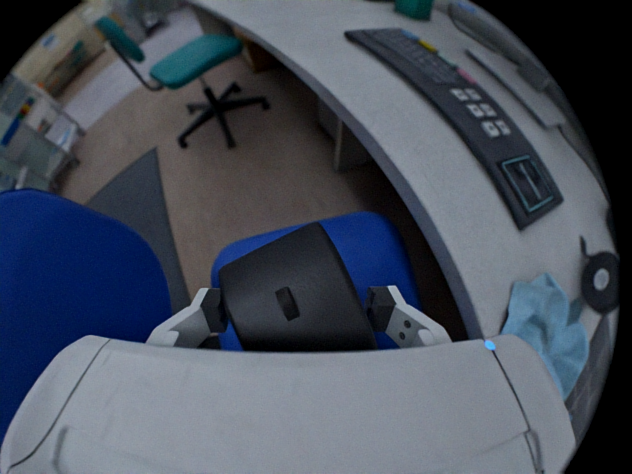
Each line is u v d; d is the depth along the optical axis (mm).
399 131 203
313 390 53
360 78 226
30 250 118
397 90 213
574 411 94
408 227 896
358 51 238
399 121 205
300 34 269
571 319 113
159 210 1141
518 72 158
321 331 89
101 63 2380
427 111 201
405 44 206
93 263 188
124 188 1245
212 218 1068
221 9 377
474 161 182
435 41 223
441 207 183
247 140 1118
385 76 221
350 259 419
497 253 165
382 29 227
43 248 131
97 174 1369
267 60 1146
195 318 97
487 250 168
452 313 804
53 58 1870
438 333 73
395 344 380
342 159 905
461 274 171
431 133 196
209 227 1062
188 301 1016
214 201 1083
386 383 52
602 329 95
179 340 83
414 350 61
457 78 183
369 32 222
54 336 130
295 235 101
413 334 84
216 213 1069
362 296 404
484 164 172
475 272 168
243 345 95
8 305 92
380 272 406
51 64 1978
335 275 89
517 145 157
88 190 1359
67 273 156
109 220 224
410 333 85
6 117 731
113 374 57
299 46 260
